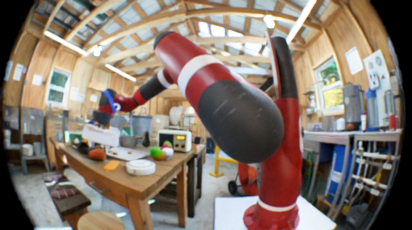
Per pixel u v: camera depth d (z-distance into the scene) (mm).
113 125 1375
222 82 182
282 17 1043
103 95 464
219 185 1791
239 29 2373
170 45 272
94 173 328
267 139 150
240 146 161
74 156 379
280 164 269
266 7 1455
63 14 643
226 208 381
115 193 342
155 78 523
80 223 212
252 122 153
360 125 449
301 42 1530
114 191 343
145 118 1419
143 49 1990
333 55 879
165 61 278
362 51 367
